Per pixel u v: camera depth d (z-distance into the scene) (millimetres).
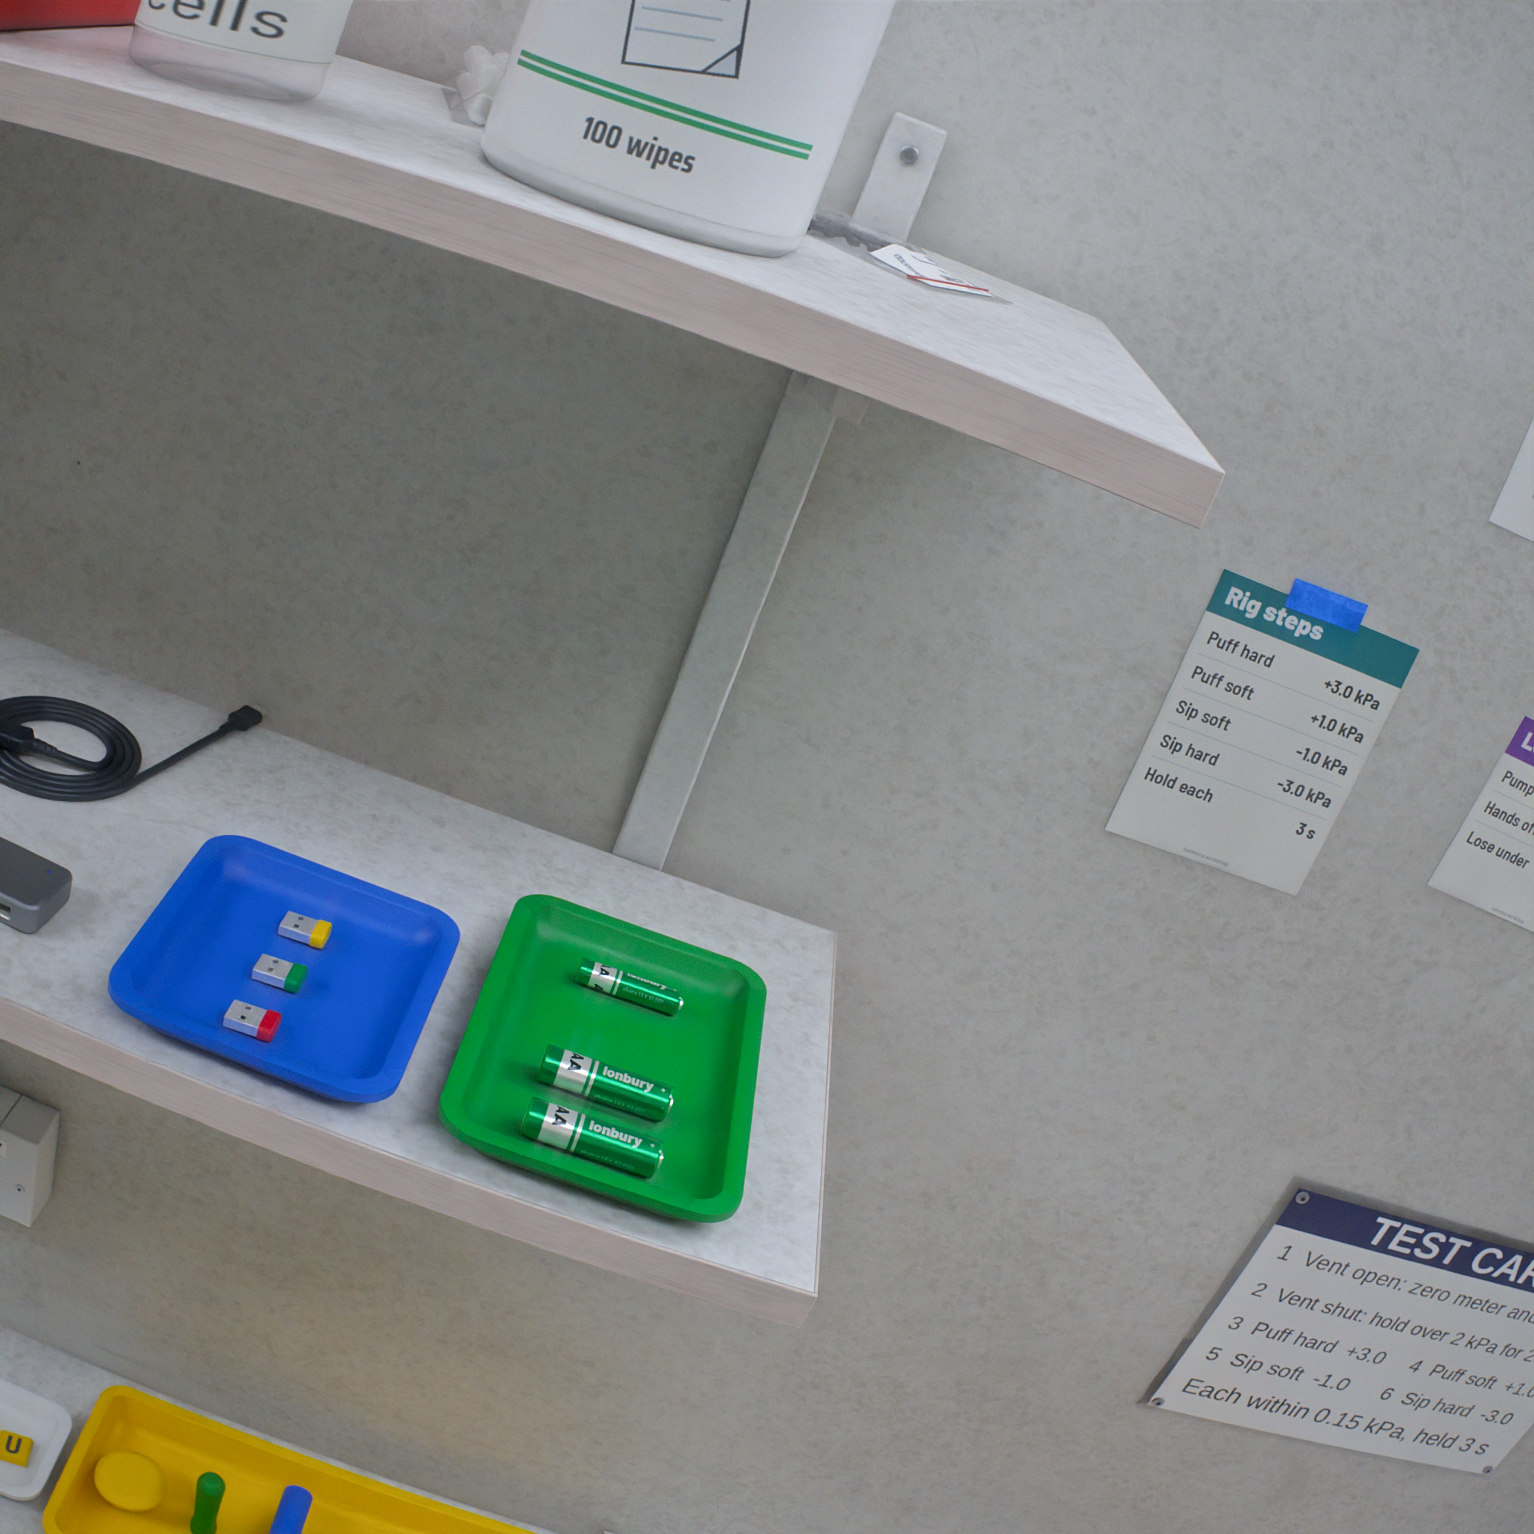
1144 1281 893
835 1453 963
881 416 709
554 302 697
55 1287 958
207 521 746
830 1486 977
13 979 548
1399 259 663
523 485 731
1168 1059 831
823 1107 666
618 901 751
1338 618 730
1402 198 652
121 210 687
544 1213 555
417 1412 973
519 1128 583
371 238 689
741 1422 956
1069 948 808
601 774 786
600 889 755
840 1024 833
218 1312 952
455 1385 960
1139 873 789
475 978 659
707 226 455
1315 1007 814
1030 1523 984
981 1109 850
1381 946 798
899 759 773
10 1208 886
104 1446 923
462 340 706
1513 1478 959
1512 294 664
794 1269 571
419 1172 551
